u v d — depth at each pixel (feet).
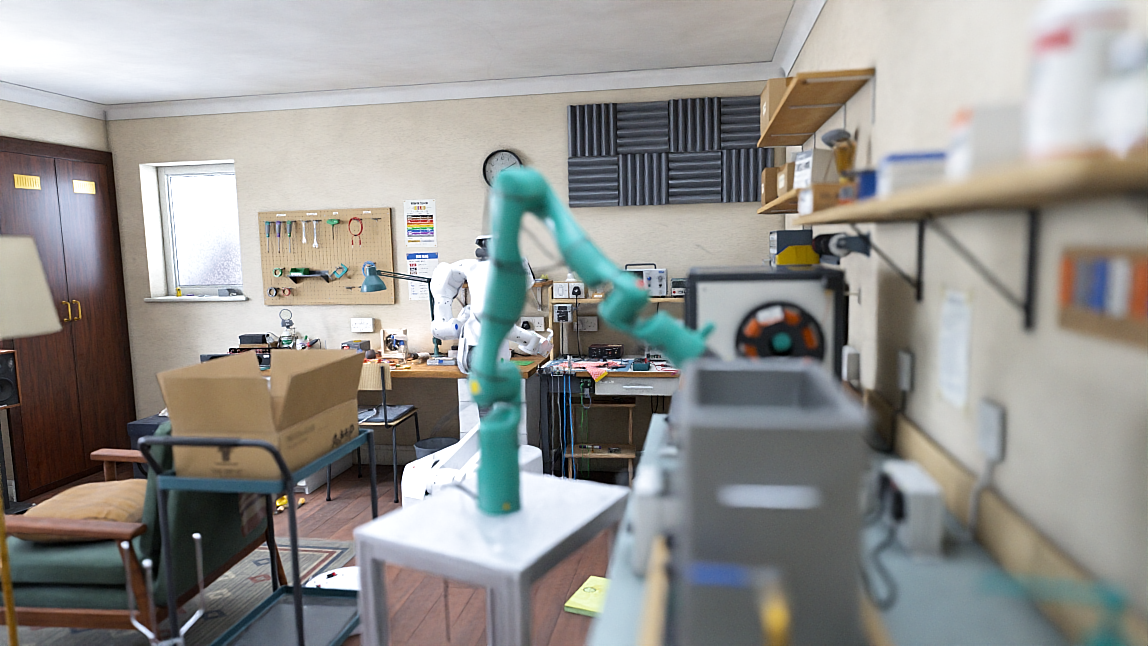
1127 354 2.705
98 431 15.673
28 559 7.811
